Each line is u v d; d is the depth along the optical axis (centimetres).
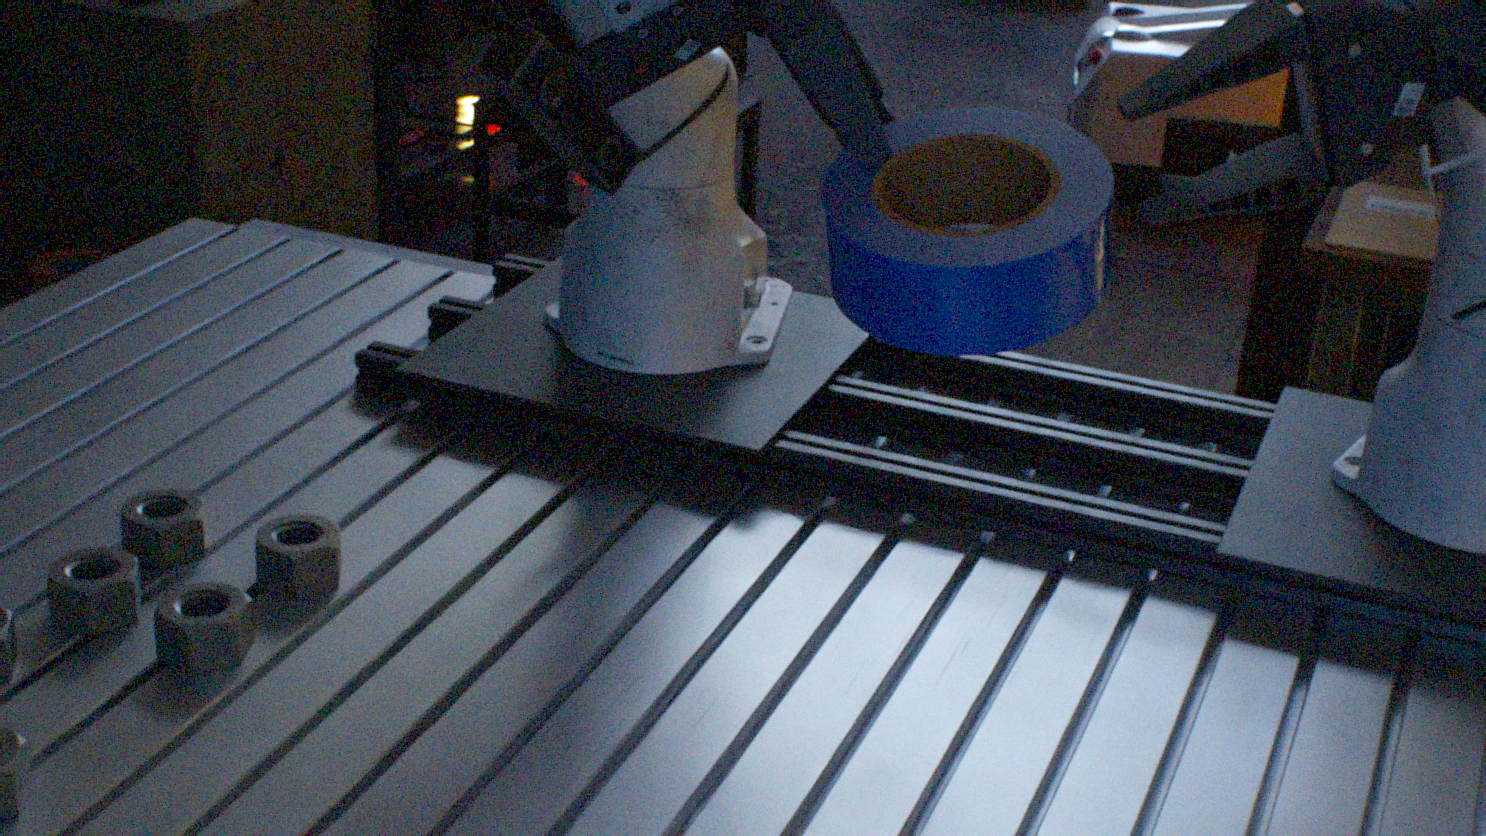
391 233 419.0
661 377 150.5
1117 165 483.0
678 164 145.7
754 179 435.8
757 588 131.2
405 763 110.8
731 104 147.1
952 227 468.4
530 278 167.6
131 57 260.9
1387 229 217.7
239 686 117.5
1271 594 131.8
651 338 150.3
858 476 140.5
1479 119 124.1
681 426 143.0
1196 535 132.9
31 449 143.1
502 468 144.5
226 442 145.6
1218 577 132.8
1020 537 137.4
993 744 115.1
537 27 407.2
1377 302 216.2
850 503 141.4
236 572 128.8
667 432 142.4
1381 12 88.3
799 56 94.5
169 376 155.4
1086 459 145.9
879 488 140.8
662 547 134.3
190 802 106.7
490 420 150.9
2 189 278.4
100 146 268.6
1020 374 156.8
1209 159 492.2
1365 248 211.9
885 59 601.6
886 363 161.0
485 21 619.6
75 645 120.8
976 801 110.0
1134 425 154.7
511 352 153.5
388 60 404.1
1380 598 129.6
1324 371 219.7
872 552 135.0
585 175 109.1
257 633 122.3
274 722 113.8
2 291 246.5
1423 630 128.8
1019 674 122.0
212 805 106.8
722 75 145.5
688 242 148.5
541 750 112.5
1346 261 211.2
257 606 125.1
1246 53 88.5
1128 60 472.3
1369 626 129.2
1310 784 112.9
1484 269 126.0
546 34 407.0
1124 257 455.3
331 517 136.0
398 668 119.5
